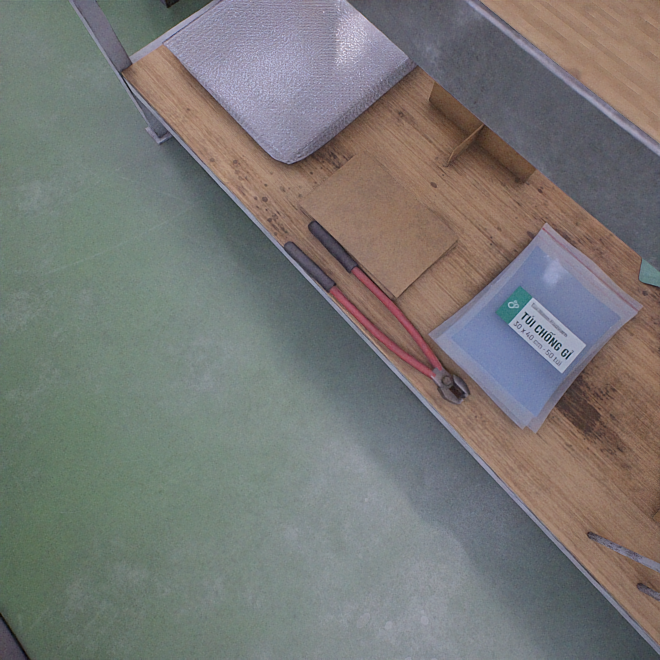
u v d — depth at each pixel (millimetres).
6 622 815
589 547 657
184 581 831
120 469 882
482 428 699
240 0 881
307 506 865
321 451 891
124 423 904
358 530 854
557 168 134
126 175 1053
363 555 843
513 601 825
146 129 1077
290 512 862
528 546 849
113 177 1051
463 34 128
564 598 827
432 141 836
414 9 136
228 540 849
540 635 812
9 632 805
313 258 774
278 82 823
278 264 997
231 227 1020
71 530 853
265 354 943
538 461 687
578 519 666
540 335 687
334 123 846
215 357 940
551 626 816
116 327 957
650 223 123
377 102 858
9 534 852
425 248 763
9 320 960
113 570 836
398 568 838
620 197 124
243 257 1001
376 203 786
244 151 829
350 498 869
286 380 928
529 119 130
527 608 823
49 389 922
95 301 972
